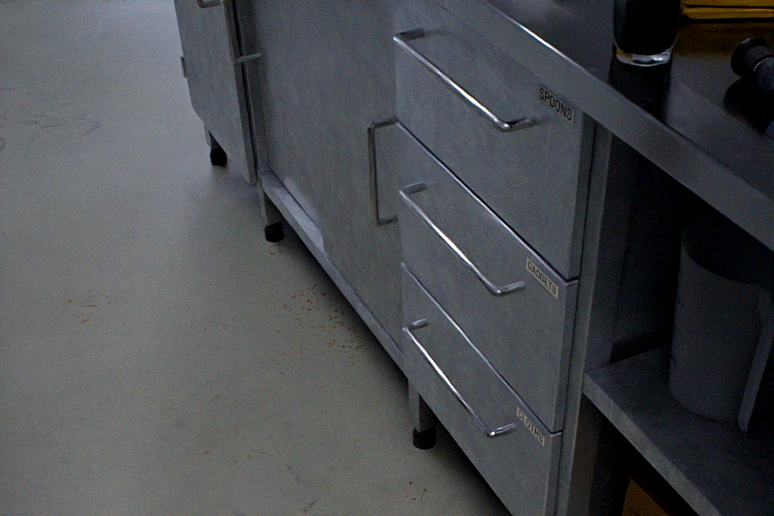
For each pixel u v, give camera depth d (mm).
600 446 1374
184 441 1937
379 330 1889
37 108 2945
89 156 2734
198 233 2448
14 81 3078
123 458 1910
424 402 1821
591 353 1229
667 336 1292
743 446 1144
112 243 2430
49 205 2563
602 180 1075
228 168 2663
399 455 1891
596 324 1202
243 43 2091
